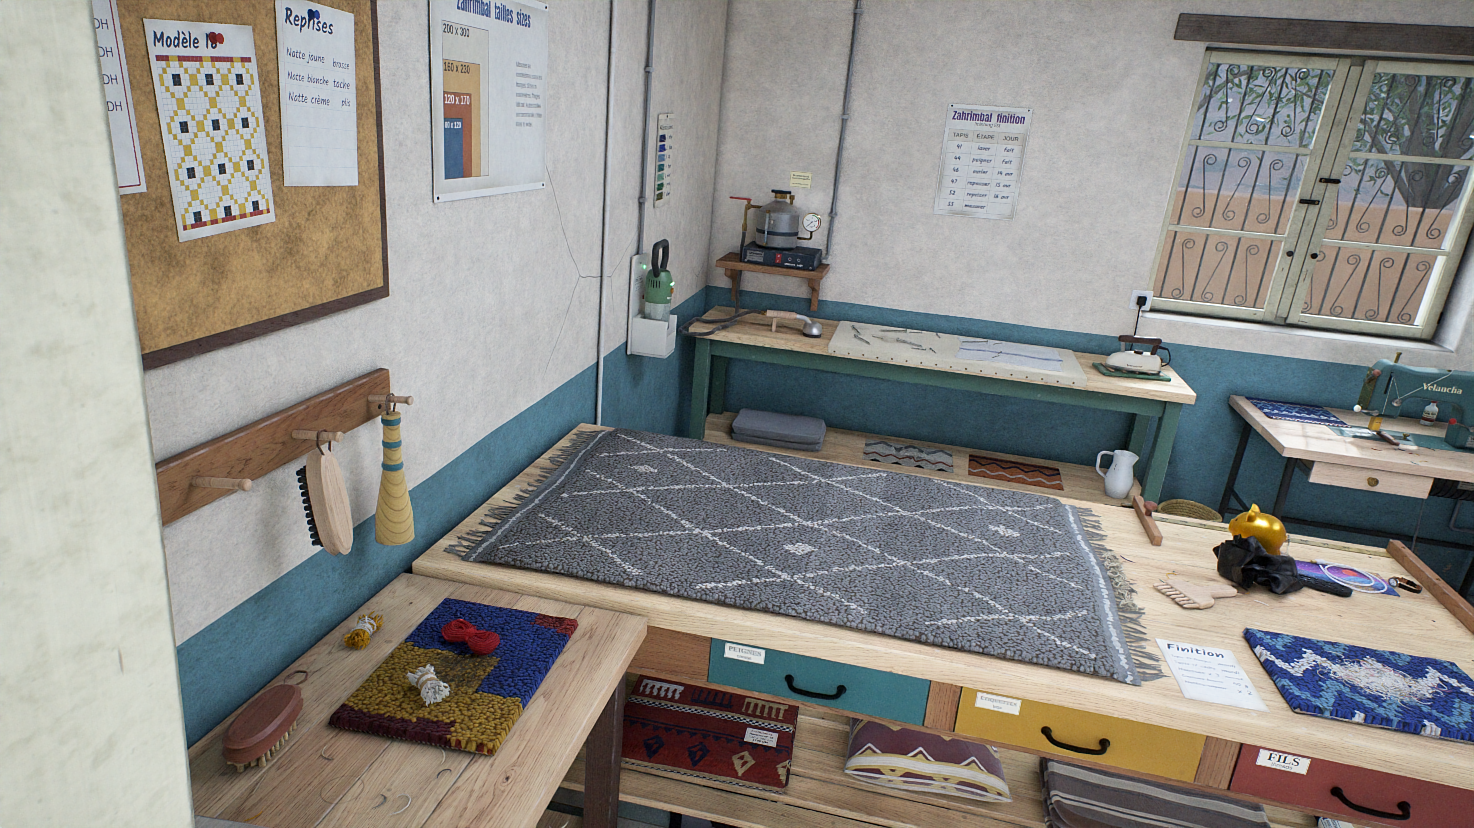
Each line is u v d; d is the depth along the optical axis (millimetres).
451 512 2198
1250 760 1813
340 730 1513
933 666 1823
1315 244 4056
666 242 3306
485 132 2079
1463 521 4117
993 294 4224
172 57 1211
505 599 1931
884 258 4274
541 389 2631
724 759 2281
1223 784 1844
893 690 1927
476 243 2124
